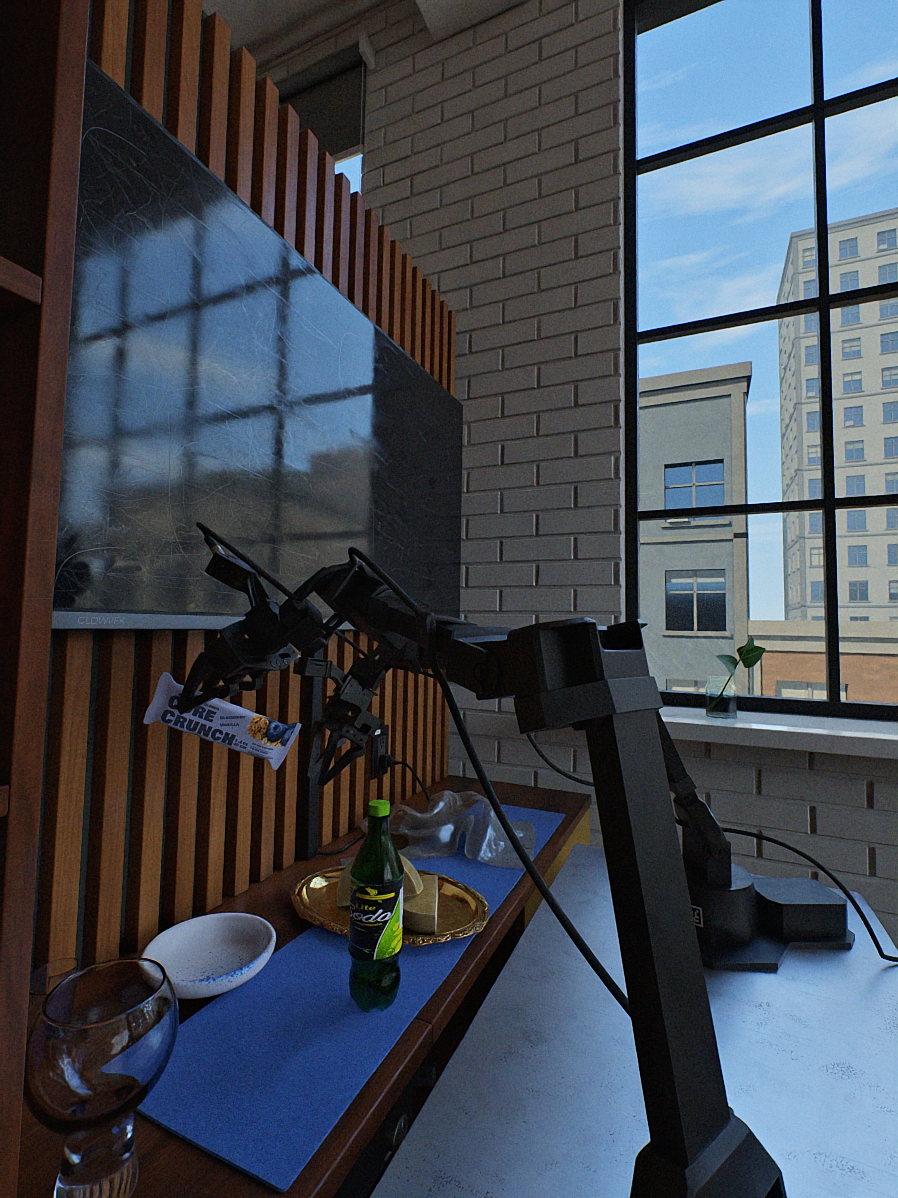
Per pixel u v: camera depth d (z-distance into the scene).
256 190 0.999
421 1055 0.607
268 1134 0.489
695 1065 0.276
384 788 1.345
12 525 0.382
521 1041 0.594
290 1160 0.465
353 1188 0.643
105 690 0.733
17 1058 0.365
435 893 0.868
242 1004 0.654
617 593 1.557
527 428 1.698
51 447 0.388
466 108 1.859
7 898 0.361
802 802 1.352
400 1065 0.572
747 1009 0.651
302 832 1.079
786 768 1.370
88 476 0.629
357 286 1.264
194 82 0.861
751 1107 0.517
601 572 1.579
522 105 1.774
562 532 1.631
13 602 0.375
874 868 1.281
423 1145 0.473
